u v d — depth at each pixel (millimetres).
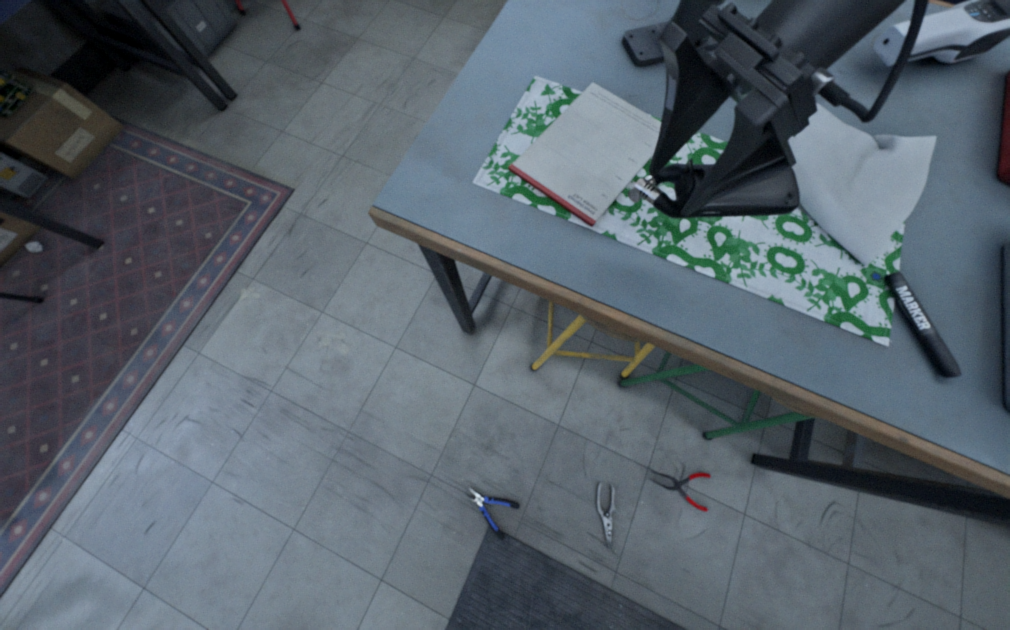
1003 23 447
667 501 1013
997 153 455
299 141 1403
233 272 1226
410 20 1609
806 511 1005
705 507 997
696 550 976
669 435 1067
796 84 175
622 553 974
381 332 1165
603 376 1121
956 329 384
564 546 979
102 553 975
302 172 1358
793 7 181
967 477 360
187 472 1037
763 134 203
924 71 497
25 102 1201
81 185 1335
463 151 456
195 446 1059
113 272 1226
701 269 404
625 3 540
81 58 1421
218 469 1040
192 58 1294
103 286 1210
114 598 944
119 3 1062
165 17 1162
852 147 416
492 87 489
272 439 1065
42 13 1289
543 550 977
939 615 931
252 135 1412
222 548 979
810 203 412
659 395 1103
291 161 1373
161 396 1103
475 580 952
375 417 1084
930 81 492
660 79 493
